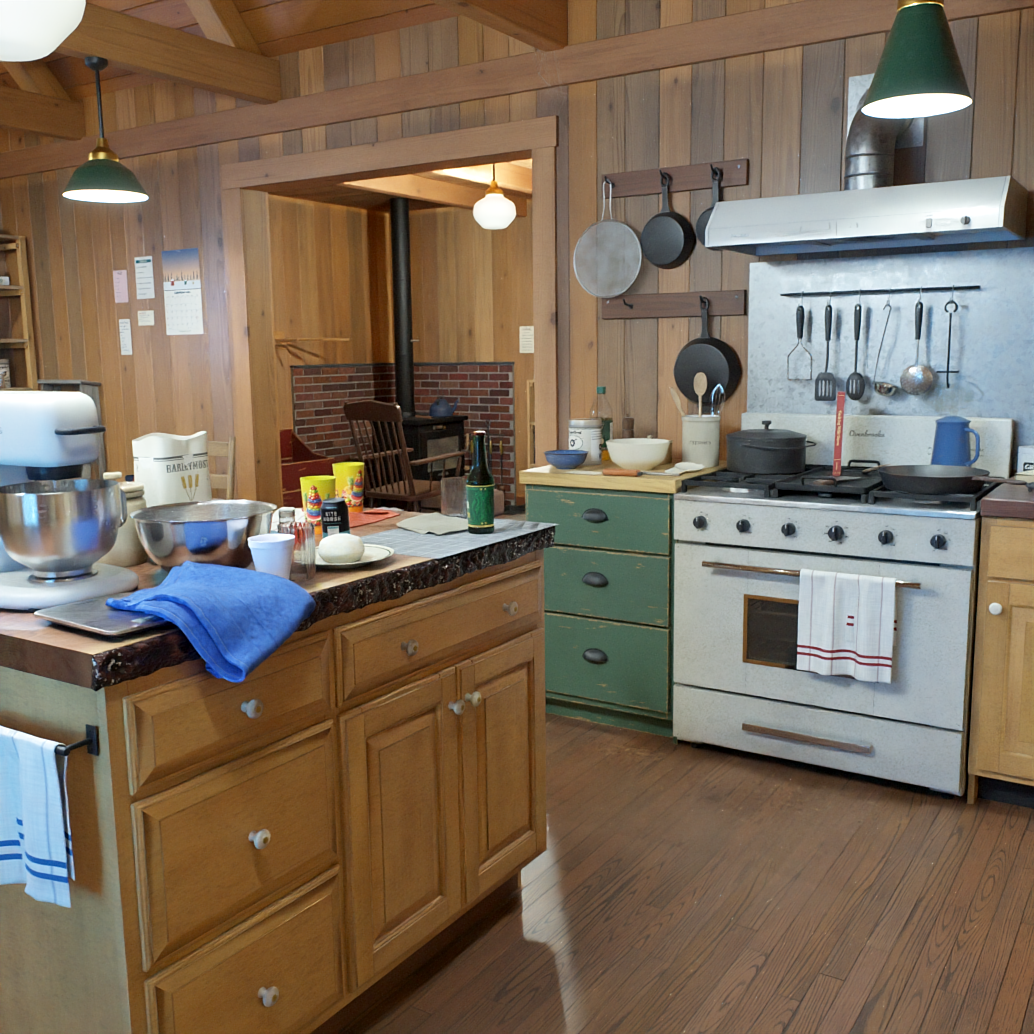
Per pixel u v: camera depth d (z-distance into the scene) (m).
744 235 3.384
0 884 1.592
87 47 4.070
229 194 5.167
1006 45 3.312
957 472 3.230
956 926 2.458
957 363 3.513
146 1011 1.598
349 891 1.964
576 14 4.074
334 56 4.728
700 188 3.884
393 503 9.399
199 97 5.208
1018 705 2.967
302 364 8.586
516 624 2.387
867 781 3.283
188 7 4.892
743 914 2.523
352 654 1.916
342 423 9.000
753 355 3.883
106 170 4.118
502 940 2.426
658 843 2.890
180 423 5.619
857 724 3.190
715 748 3.570
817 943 2.396
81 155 5.704
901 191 3.181
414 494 6.823
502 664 2.344
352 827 1.949
